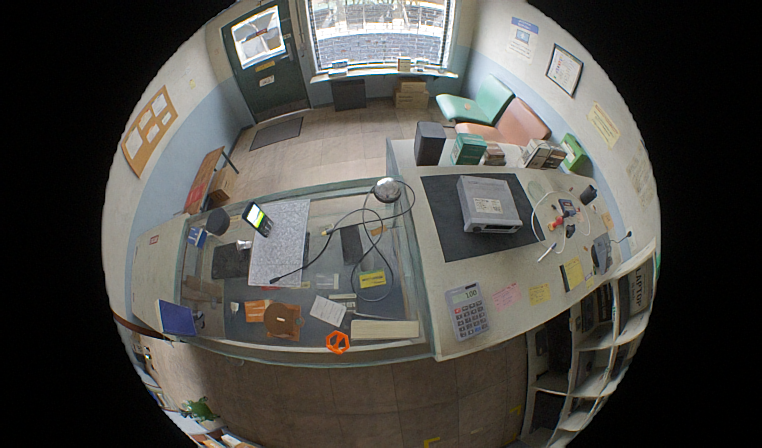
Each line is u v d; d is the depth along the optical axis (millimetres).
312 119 2277
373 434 965
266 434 853
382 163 1905
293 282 513
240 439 654
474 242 554
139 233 626
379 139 2054
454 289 488
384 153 1962
